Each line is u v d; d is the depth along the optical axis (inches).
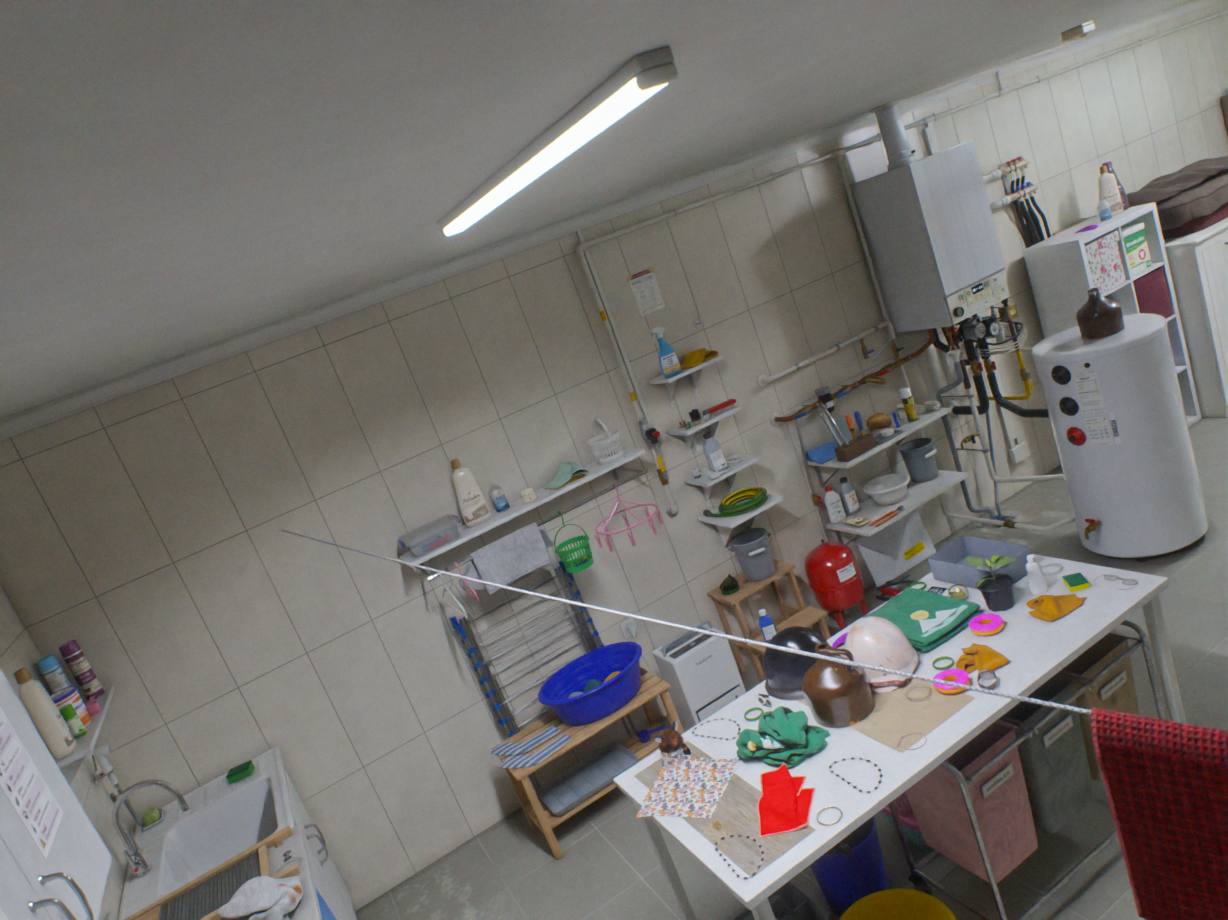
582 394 166.69
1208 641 139.23
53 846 65.91
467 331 156.36
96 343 82.21
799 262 186.76
